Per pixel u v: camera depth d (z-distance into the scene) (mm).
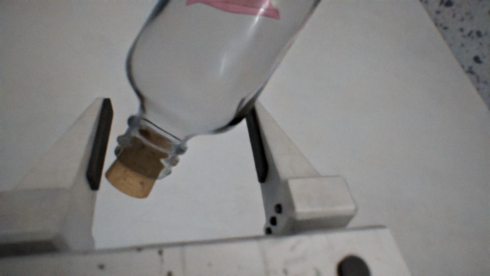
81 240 75
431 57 610
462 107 585
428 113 548
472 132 568
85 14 401
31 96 344
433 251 445
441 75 599
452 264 447
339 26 554
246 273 56
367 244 64
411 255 430
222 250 59
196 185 368
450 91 590
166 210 347
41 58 363
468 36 606
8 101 335
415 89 560
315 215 73
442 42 640
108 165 344
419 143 514
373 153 474
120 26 411
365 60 544
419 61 593
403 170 481
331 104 482
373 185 452
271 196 91
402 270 61
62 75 363
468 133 563
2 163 313
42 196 65
